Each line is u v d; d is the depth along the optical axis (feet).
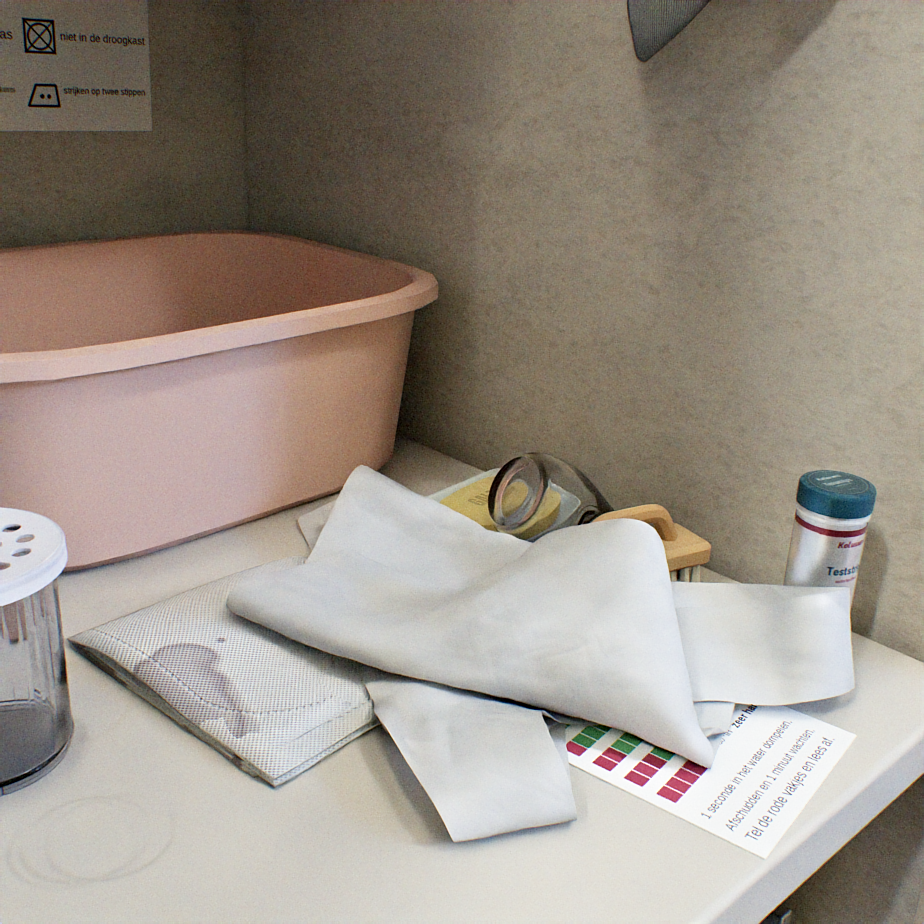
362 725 1.574
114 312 2.720
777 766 1.555
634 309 2.183
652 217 2.101
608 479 2.338
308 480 2.289
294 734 1.541
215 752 1.534
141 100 2.811
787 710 1.686
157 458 1.991
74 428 1.861
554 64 2.192
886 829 2.025
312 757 1.505
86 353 1.788
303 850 1.360
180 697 1.604
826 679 1.643
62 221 2.769
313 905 1.276
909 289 1.763
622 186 2.136
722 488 2.124
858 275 1.821
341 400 2.272
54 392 1.816
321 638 1.684
